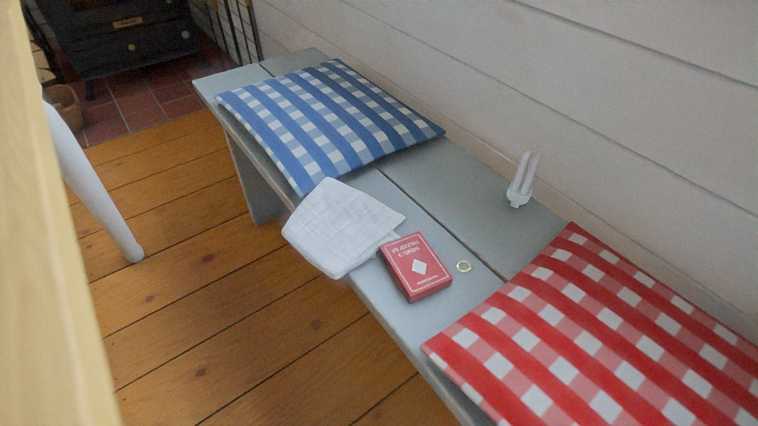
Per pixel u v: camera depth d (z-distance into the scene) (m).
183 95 1.750
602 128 0.598
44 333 0.157
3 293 0.170
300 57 1.034
